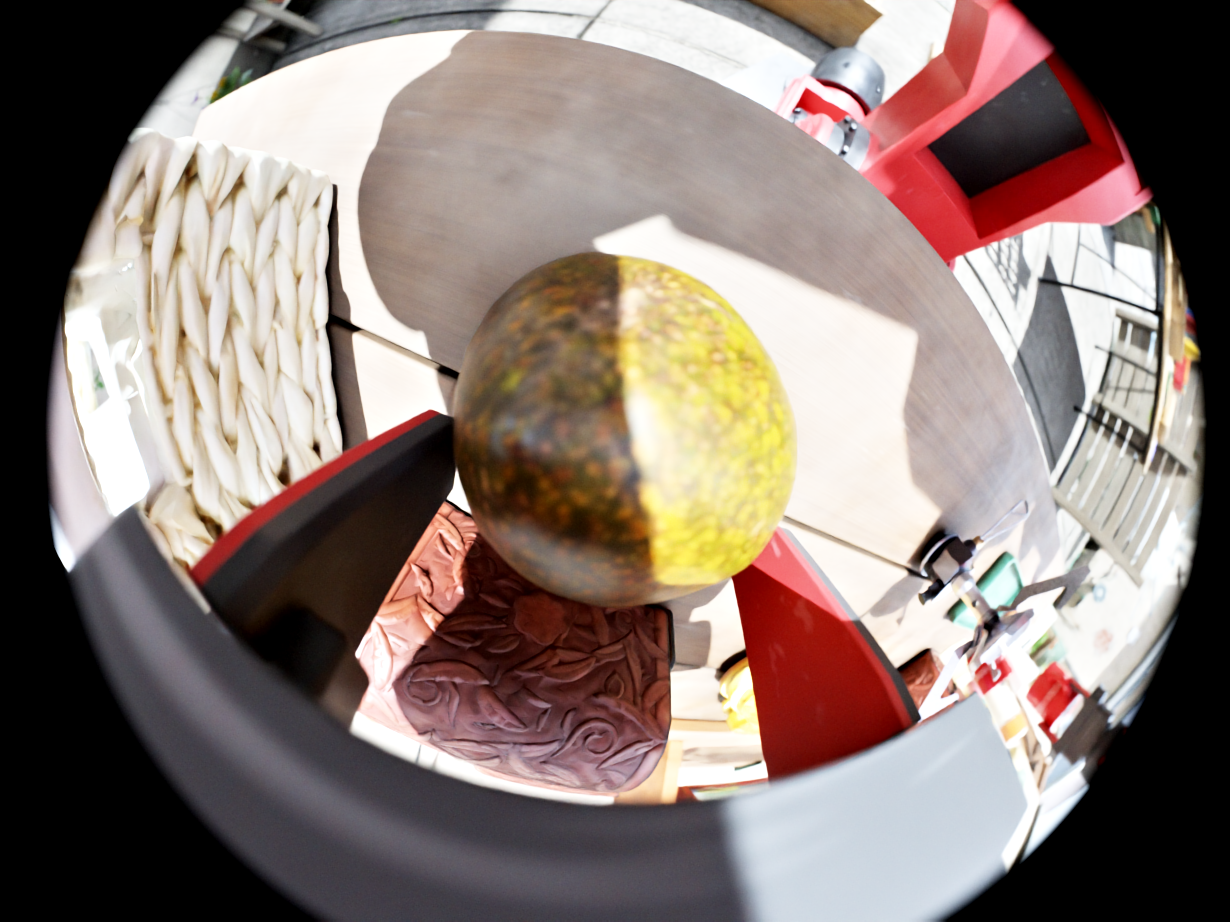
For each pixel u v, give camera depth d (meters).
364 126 0.063
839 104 0.274
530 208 0.086
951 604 0.181
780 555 0.069
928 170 0.100
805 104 0.321
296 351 0.084
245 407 0.064
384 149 0.070
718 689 0.218
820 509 0.131
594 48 0.057
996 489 0.124
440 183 0.080
